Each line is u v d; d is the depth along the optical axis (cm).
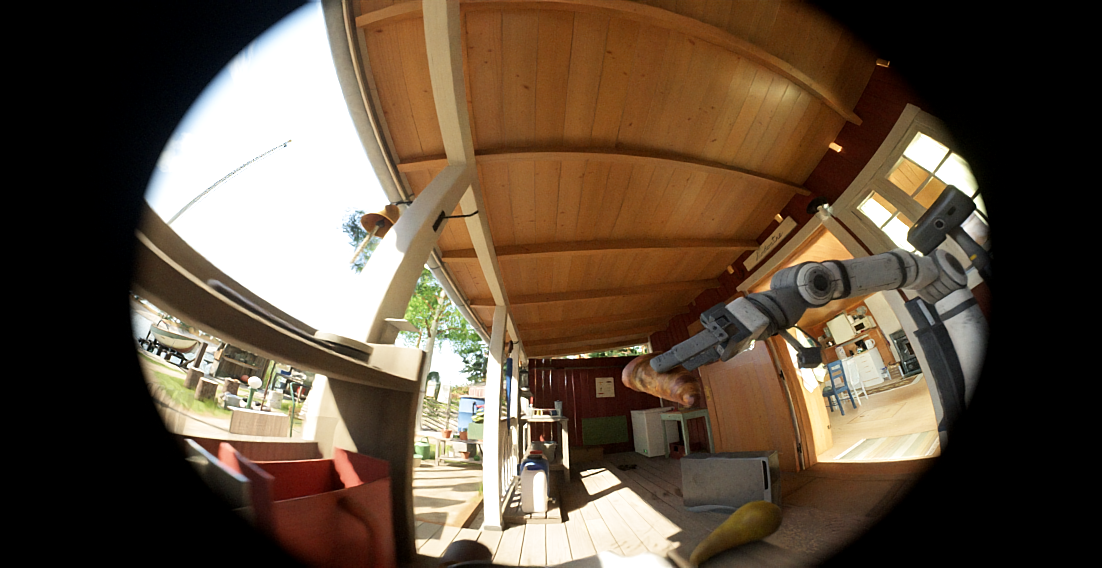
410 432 19.9
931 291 12.8
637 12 32.0
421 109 64.8
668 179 117.7
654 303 280.9
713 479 87.4
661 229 157.8
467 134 68.4
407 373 24.2
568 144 93.6
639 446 274.7
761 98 65.8
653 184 120.5
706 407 226.2
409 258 44.7
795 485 68.7
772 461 69.9
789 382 134.1
